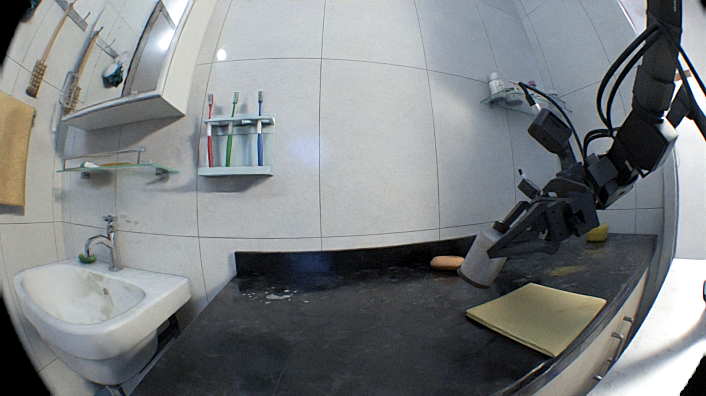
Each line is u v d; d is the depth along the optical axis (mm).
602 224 480
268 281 435
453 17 690
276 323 267
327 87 566
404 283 429
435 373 164
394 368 180
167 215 450
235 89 513
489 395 118
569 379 171
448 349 201
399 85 611
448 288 380
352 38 593
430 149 615
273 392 136
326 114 560
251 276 457
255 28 532
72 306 196
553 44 670
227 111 505
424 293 370
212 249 473
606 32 402
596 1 382
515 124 704
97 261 347
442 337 227
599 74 496
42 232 196
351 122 573
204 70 494
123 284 309
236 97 482
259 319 272
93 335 109
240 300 327
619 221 466
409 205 590
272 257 492
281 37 548
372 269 534
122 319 180
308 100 553
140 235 422
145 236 426
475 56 690
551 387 159
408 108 611
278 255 495
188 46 420
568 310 193
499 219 655
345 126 569
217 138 492
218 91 502
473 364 166
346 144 566
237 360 172
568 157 202
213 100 498
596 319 158
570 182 179
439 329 247
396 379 162
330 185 550
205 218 476
